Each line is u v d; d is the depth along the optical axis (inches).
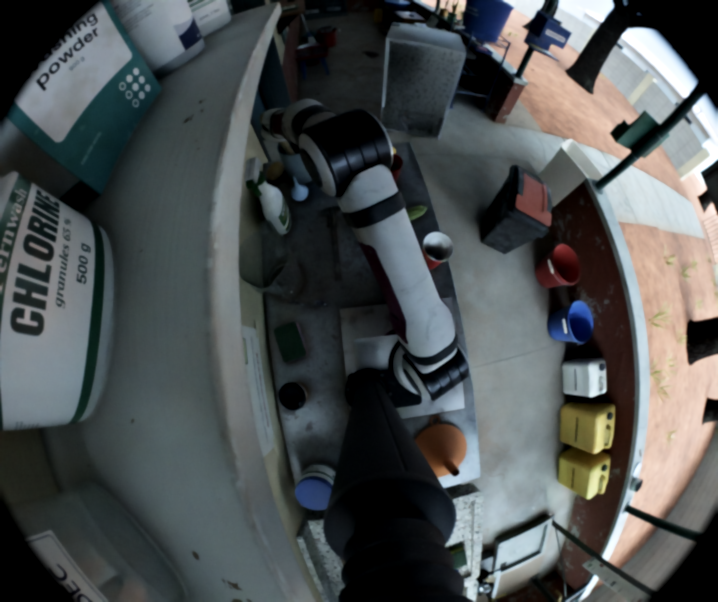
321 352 26.21
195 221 2.96
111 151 3.07
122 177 3.24
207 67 3.90
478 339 56.76
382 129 6.67
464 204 62.60
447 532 2.80
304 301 27.09
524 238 48.58
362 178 7.31
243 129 3.87
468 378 25.63
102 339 2.45
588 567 18.71
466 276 59.25
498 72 50.45
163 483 2.35
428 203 28.98
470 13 31.23
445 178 64.02
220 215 3.09
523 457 51.45
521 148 67.38
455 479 23.71
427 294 9.90
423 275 9.56
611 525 26.75
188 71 3.97
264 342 25.76
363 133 6.57
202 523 2.26
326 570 20.69
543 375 54.98
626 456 31.74
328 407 25.29
